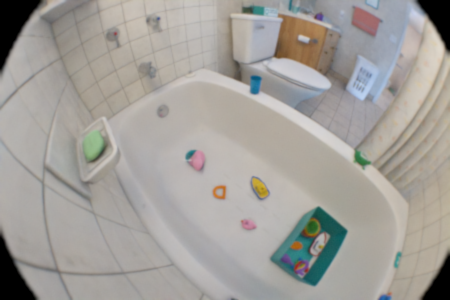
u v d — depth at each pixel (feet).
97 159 0.663
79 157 0.613
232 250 1.935
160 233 1.131
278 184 2.582
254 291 1.203
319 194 2.262
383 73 3.936
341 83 5.992
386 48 2.973
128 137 2.103
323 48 3.301
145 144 2.552
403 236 0.824
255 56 3.127
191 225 2.035
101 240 0.434
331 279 1.386
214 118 3.130
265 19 2.366
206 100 2.917
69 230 0.272
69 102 0.880
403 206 1.087
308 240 1.967
